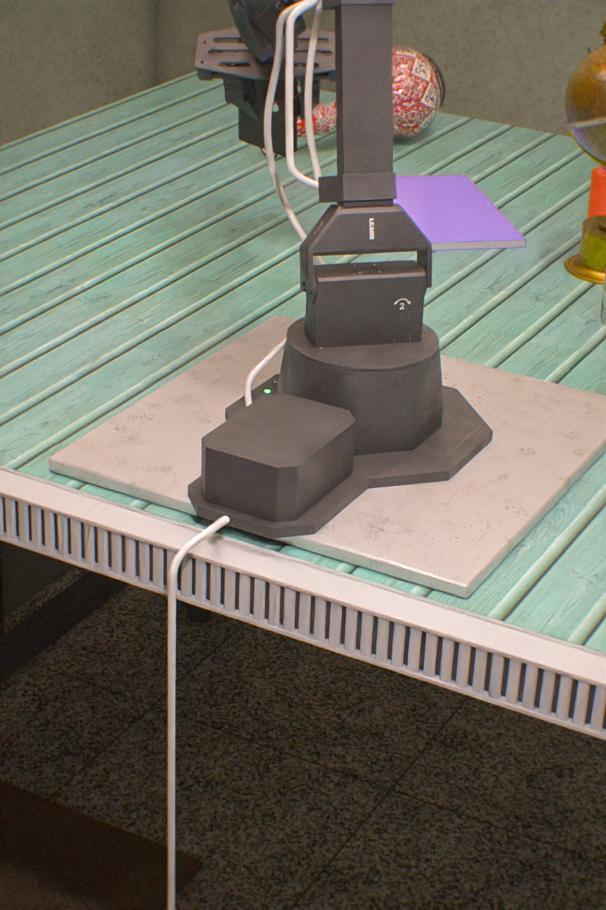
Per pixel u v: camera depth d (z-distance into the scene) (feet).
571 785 8.327
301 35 5.832
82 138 7.270
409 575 4.156
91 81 8.419
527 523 4.371
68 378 5.127
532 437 4.800
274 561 4.251
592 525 4.451
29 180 6.752
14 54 7.826
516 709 3.974
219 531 4.352
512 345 5.471
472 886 7.652
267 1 5.317
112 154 7.084
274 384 4.974
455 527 4.332
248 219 6.430
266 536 4.254
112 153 7.096
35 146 7.150
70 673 9.017
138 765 8.347
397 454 4.610
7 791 8.097
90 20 8.281
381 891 7.604
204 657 9.203
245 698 8.881
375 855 7.821
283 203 4.876
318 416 4.452
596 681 3.840
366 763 8.432
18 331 5.425
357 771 8.372
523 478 4.580
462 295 5.834
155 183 6.767
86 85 8.391
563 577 4.214
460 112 8.202
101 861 7.684
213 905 7.482
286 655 9.248
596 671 3.872
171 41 8.803
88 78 8.390
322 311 4.560
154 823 7.963
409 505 4.425
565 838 7.969
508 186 6.904
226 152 7.160
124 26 8.549
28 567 9.000
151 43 8.802
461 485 4.532
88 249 6.092
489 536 4.298
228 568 4.234
